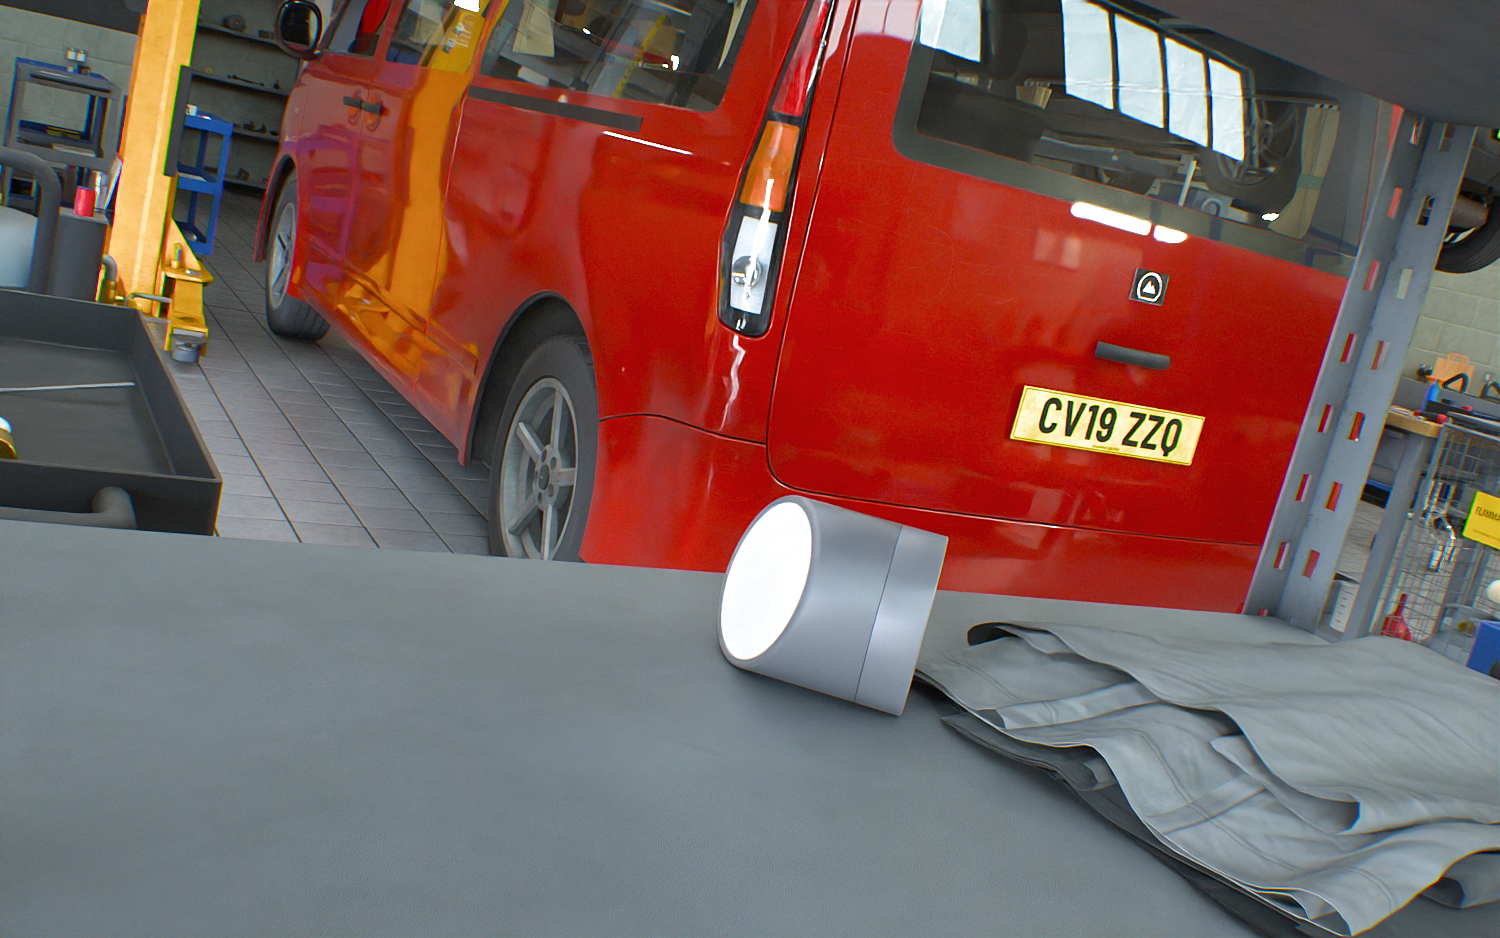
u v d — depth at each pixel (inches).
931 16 97.79
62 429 39.58
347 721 18.15
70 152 250.32
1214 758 22.08
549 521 123.63
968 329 104.42
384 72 182.61
